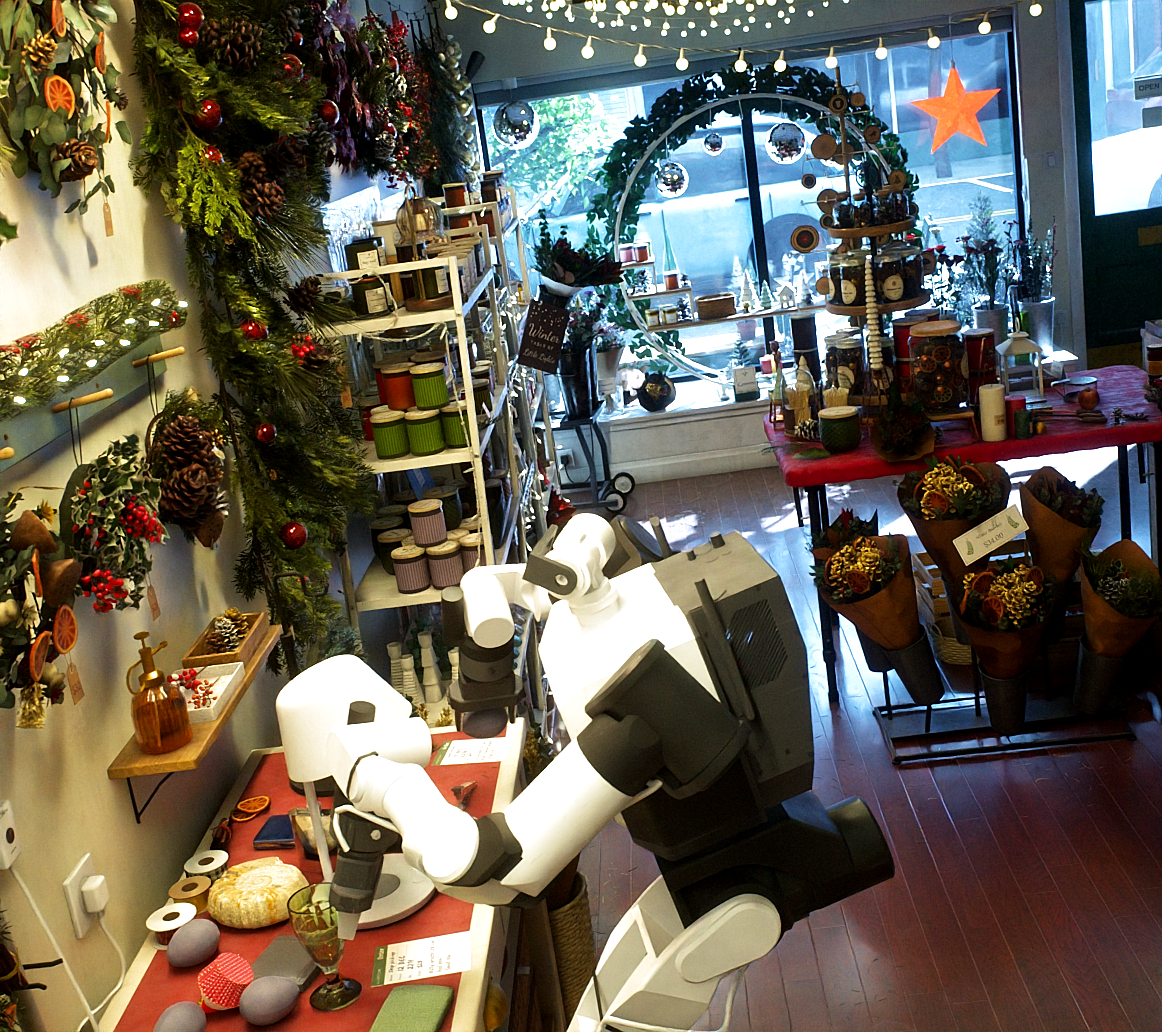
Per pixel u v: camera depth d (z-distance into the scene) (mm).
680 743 1520
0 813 1745
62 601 1830
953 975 2986
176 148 2817
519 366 4923
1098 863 3306
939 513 3735
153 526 2100
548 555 1693
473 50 7025
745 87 6912
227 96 2635
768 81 6835
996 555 4900
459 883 1563
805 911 1846
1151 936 3018
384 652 4105
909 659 3812
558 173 10877
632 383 7236
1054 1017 2816
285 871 2168
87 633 2118
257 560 2825
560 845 1551
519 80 7107
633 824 1748
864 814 1855
